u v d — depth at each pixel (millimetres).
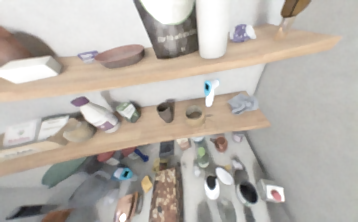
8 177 984
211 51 244
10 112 573
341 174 320
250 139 747
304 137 377
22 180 1057
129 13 342
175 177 561
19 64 290
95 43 391
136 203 587
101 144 480
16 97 264
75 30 368
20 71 273
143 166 734
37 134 527
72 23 357
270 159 574
